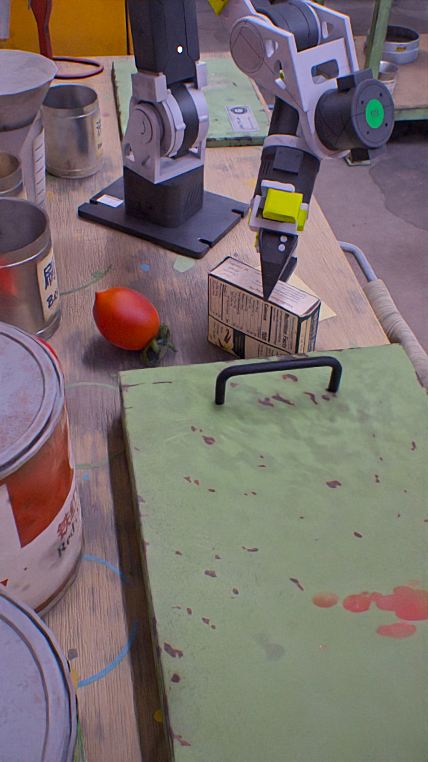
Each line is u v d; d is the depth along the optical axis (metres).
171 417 0.616
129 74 1.234
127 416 0.615
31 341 0.510
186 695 0.450
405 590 0.505
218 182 1.011
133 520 0.607
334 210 2.509
